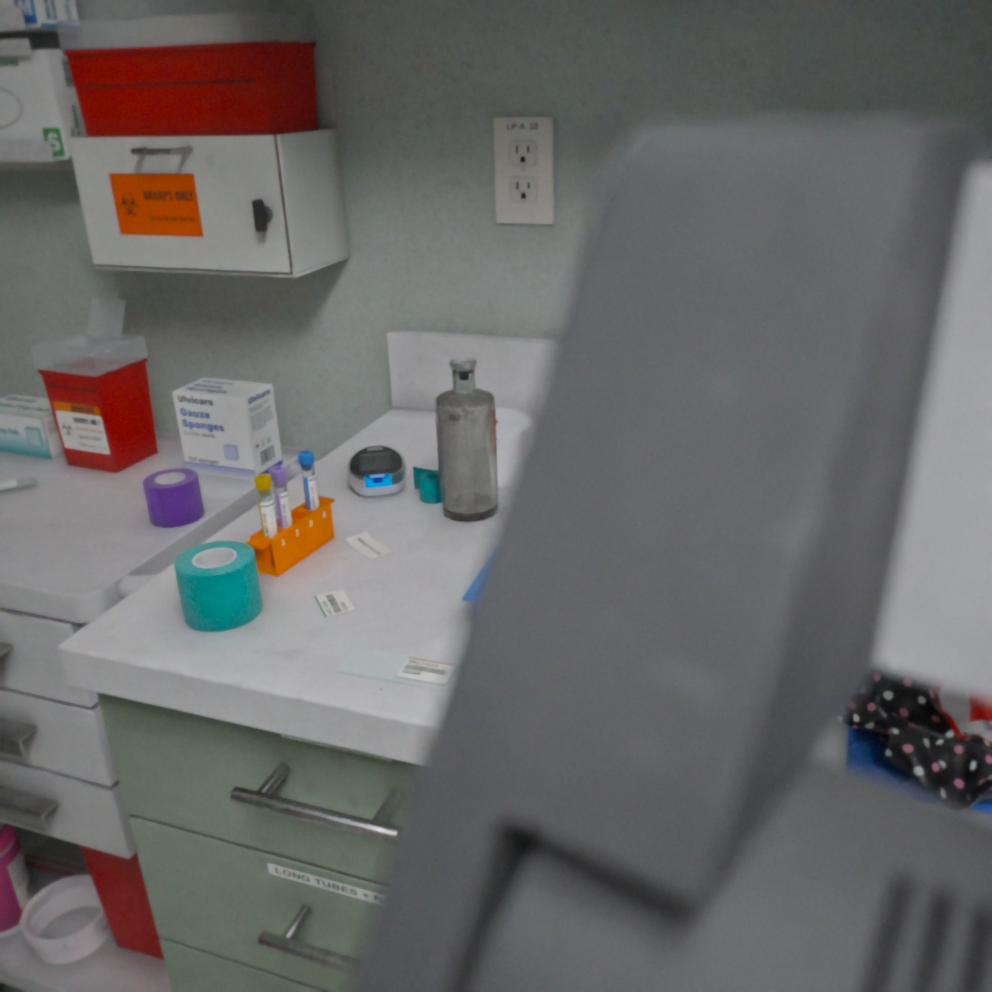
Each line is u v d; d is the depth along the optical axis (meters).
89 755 1.019
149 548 1.046
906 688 0.592
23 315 1.421
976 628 0.105
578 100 1.024
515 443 0.970
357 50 1.085
